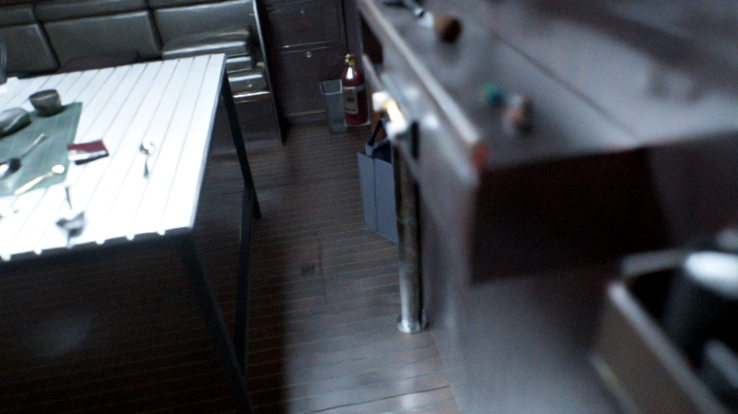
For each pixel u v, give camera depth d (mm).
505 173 472
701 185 418
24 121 1533
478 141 449
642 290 418
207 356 1761
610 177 495
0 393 1701
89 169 1286
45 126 1540
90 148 1332
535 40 666
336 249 2193
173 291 2058
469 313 1217
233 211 2507
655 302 429
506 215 500
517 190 485
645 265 405
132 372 1729
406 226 1528
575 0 559
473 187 476
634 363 404
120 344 1840
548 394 810
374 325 1816
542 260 543
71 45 3066
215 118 1616
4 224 1103
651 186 481
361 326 1817
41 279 2187
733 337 350
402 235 1554
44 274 2214
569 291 682
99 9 2972
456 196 534
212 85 1732
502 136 510
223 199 2608
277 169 2824
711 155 402
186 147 1347
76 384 1707
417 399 1554
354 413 1532
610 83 519
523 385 920
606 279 585
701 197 420
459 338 1362
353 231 2291
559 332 733
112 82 1846
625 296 412
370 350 1725
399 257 1621
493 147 493
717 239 410
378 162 2048
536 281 787
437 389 1577
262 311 1920
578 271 648
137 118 1542
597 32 528
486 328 1096
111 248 1061
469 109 570
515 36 724
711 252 370
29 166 1322
